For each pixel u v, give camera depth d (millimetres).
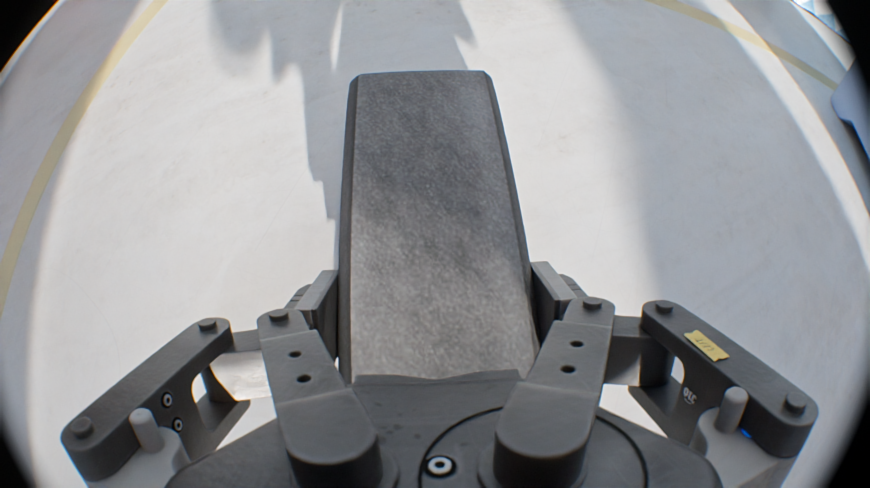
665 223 182
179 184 187
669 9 276
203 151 195
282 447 56
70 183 188
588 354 67
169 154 195
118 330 153
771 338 156
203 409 91
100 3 297
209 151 195
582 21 251
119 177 189
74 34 273
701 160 201
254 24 244
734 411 54
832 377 143
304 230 176
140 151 197
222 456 52
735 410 54
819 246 180
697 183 194
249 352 94
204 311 159
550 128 204
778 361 150
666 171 196
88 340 149
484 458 52
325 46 230
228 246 172
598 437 54
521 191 187
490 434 58
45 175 191
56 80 238
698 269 172
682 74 235
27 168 195
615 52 238
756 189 195
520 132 202
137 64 234
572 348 70
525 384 57
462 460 53
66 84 233
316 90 213
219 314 159
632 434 54
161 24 256
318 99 210
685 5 285
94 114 213
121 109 213
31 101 230
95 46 254
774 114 229
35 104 227
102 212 179
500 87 216
